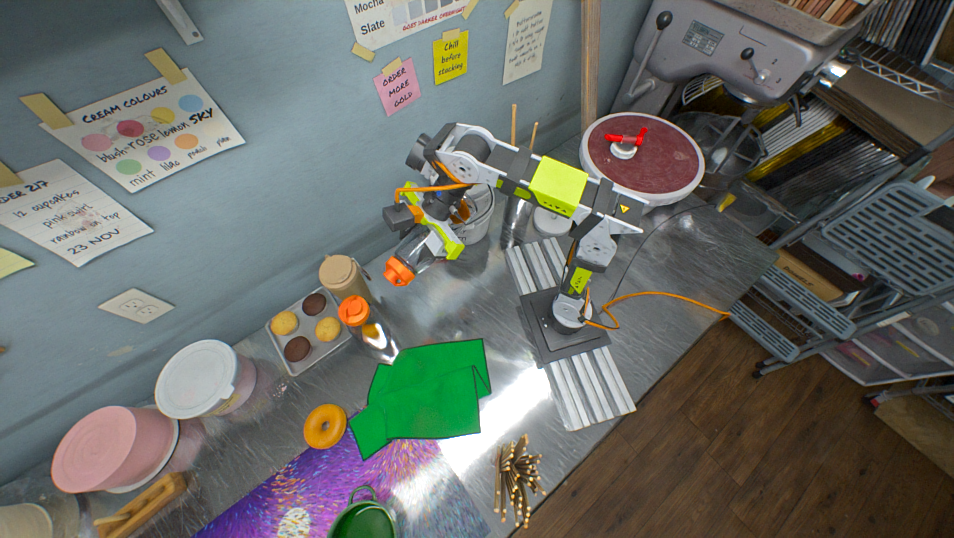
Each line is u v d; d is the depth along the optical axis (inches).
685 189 36.86
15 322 24.22
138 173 22.33
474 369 33.90
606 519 56.71
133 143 21.07
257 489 29.08
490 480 29.38
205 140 23.45
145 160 22.12
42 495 28.59
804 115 48.97
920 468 60.07
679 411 64.82
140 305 29.18
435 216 23.45
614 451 61.59
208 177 25.50
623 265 39.79
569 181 19.34
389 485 29.18
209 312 35.09
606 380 31.93
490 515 28.17
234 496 28.90
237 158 25.85
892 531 55.75
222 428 31.48
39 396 29.61
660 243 41.27
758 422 63.82
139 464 28.13
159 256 27.46
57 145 19.12
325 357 34.66
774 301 60.07
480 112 39.51
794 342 68.19
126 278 27.04
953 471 59.63
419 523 27.88
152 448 28.99
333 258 31.47
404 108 32.32
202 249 29.45
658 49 43.87
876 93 44.80
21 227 20.62
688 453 61.38
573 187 19.17
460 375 33.32
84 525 27.90
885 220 44.22
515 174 19.16
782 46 34.21
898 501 57.73
